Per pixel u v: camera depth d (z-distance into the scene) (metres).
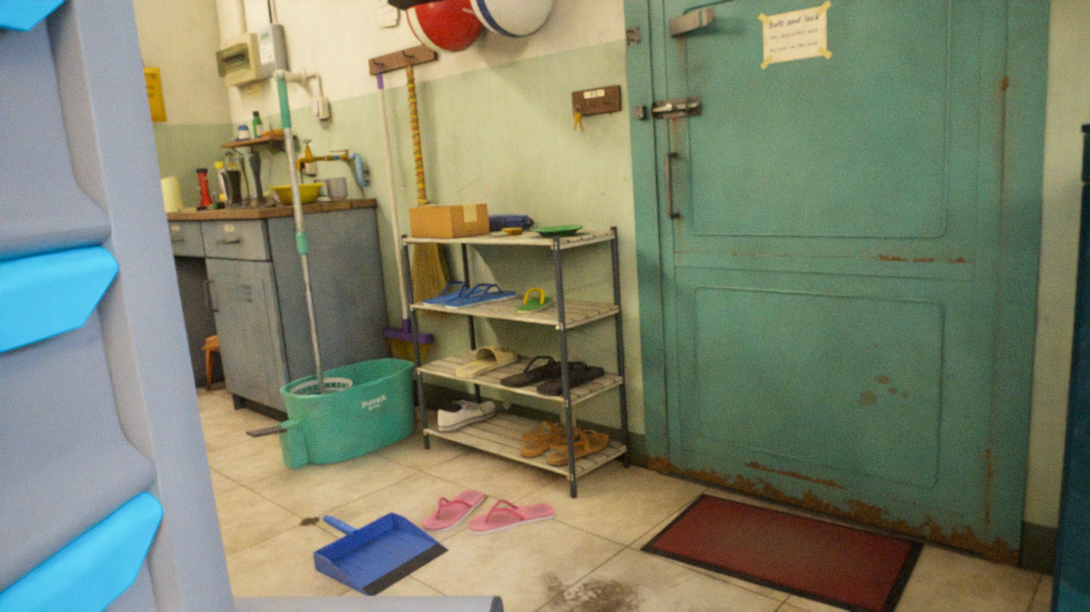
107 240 0.170
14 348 0.147
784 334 1.809
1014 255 1.431
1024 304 1.435
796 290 1.766
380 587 1.643
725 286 1.896
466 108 2.419
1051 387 1.432
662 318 2.048
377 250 2.890
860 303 1.667
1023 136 1.382
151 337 0.181
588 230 2.138
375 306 2.904
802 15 1.630
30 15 0.145
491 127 2.357
